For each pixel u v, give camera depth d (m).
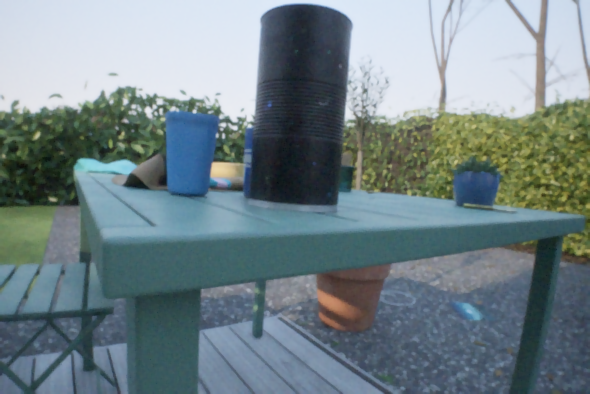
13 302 0.668
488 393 1.186
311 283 2.423
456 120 5.748
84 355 1.029
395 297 2.246
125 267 0.153
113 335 1.447
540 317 0.608
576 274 3.087
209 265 0.176
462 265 3.276
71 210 4.964
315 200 0.328
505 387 1.222
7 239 2.866
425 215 0.380
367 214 0.344
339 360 1.428
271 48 0.326
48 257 2.489
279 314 1.845
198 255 0.172
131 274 0.155
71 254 2.642
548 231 0.464
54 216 4.315
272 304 1.980
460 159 5.417
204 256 0.174
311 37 0.313
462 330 1.761
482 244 0.343
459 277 2.834
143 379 0.191
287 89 0.318
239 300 2.004
